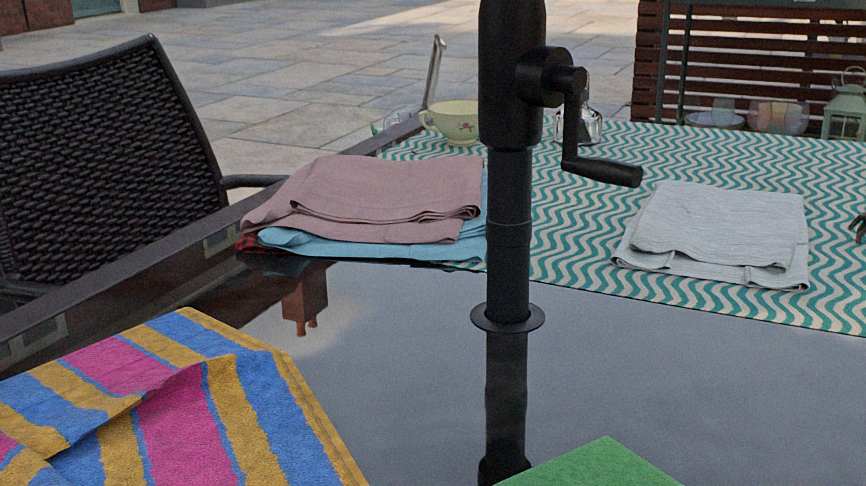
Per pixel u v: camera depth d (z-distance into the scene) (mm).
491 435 612
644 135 1330
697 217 961
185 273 911
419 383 2065
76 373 679
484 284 2588
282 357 688
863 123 2554
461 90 5223
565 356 2174
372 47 6823
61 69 1298
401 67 5979
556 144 1292
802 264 835
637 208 1021
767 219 947
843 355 2151
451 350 1615
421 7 9301
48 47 7134
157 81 1451
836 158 1197
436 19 8344
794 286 805
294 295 1430
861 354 2155
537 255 892
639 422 1894
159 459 571
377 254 892
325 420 611
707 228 931
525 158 694
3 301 1873
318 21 8381
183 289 2594
